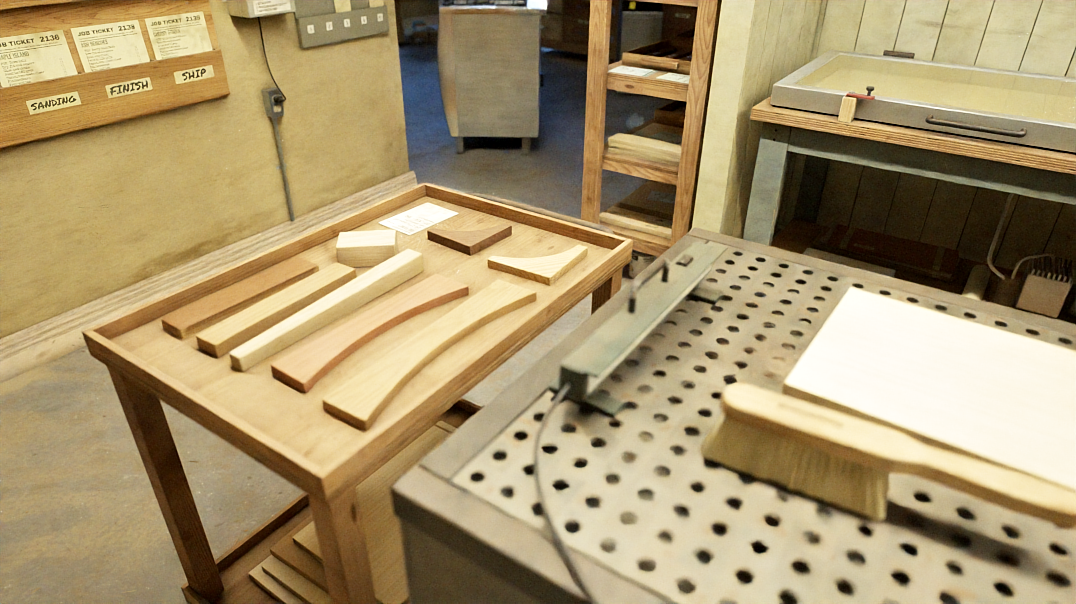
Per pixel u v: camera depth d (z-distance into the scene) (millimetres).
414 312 1186
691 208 2465
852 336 948
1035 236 2549
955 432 779
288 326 1106
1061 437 773
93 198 2366
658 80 2372
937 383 858
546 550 658
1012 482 635
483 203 1565
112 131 2354
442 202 1630
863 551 661
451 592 756
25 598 1581
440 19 3875
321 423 949
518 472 748
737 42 2086
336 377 1040
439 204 1619
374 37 3178
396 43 3300
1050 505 614
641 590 621
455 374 998
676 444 788
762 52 2210
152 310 1167
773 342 969
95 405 2177
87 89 2204
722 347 958
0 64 2025
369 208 1521
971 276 2396
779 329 998
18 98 2056
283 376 1025
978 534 679
